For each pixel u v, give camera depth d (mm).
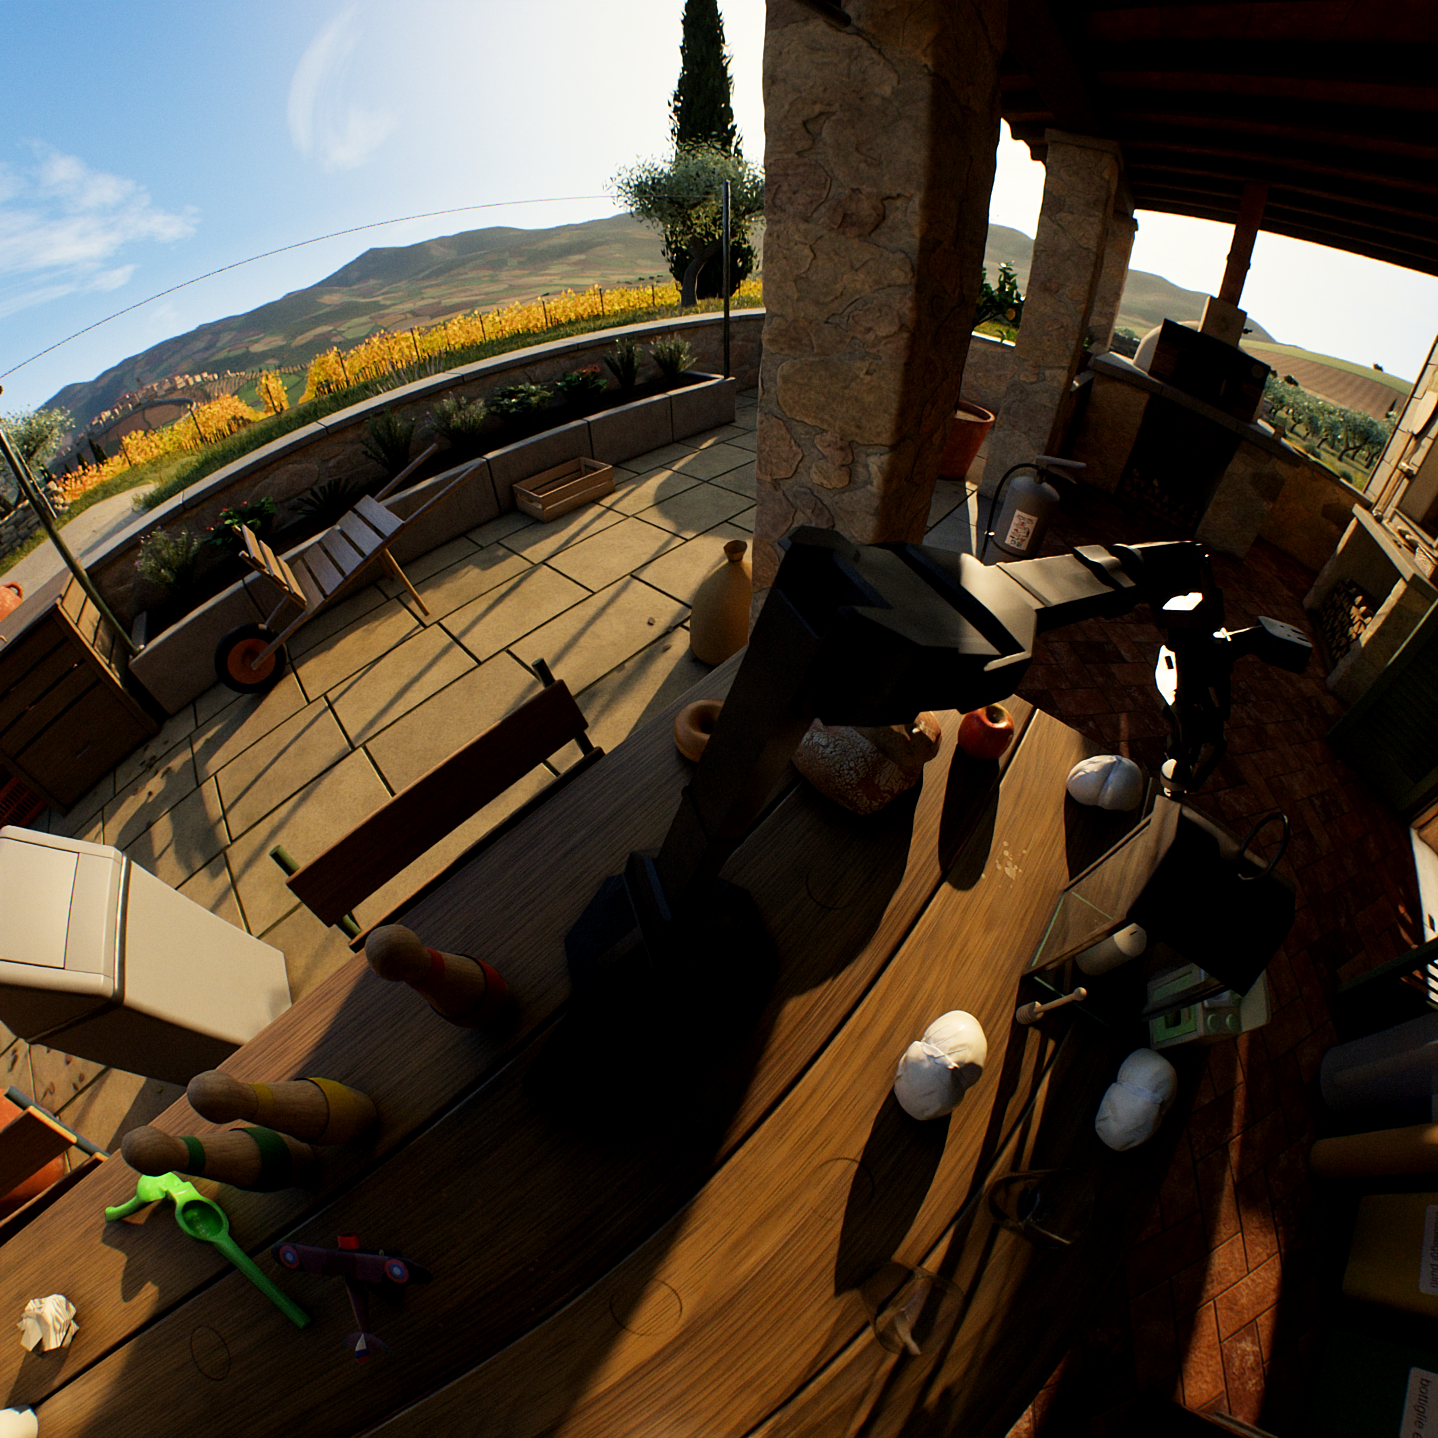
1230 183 1266
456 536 2605
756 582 1412
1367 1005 682
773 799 624
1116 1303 458
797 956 493
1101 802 567
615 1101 358
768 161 650
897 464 945
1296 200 1007
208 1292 171
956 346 889
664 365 3398
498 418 2937
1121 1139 295
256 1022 836
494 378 2754
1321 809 1265
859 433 934
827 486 1070
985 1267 259
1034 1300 221
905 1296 253
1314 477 2321
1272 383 19602
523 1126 376
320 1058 394
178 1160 178
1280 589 2420
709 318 3660
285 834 1389
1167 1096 286
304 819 1432
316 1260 208
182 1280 168
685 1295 270
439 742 1653
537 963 489
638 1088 400
